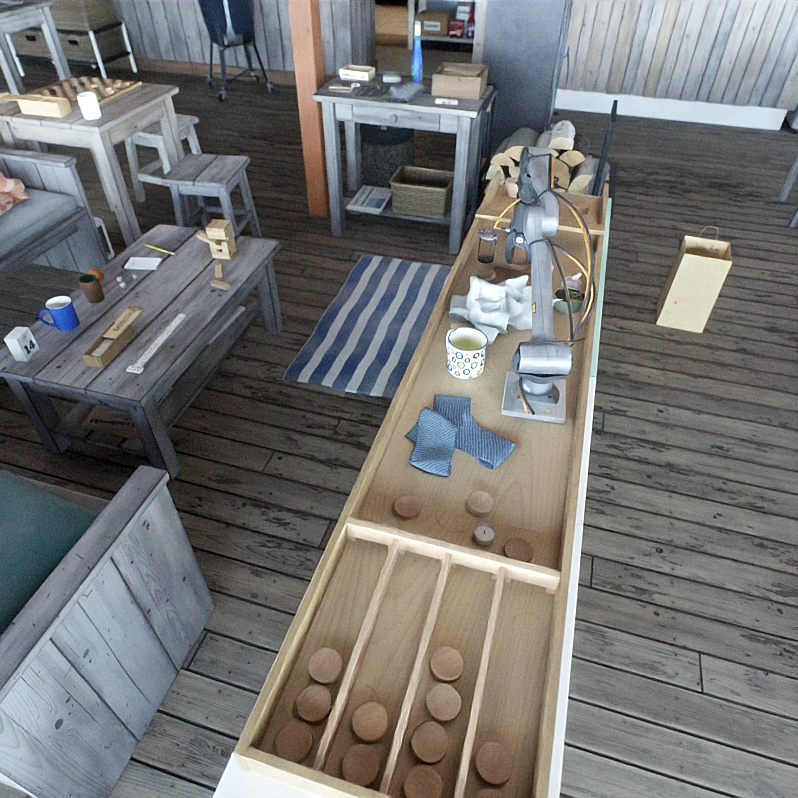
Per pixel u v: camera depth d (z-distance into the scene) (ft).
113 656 4.406
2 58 13.134
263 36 18.105
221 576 6.168
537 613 3.203
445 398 4.421
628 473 7.221
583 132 15.843
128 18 18.949
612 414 7.970
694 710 5.240
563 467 3.958
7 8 13.004
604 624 5.813
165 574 4.874
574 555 3.520
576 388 4.537
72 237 10.014
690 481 7.136
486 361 4.768
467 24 21.230
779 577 6.203
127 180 13.396
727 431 7.749
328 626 3.142
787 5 14.153
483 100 9.610
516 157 9.754
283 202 12.624
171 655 5.246
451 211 10.523
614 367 8.690
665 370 8.664
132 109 9.480
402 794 2.588
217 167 10.179
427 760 2.647
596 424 7.830
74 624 3.908
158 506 4.574
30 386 6.677
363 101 9.607
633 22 15.231
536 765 2.604
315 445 7.523
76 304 7.250
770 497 6.967
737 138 15.587
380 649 3.054
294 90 18.391
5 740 3.523
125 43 19.515
